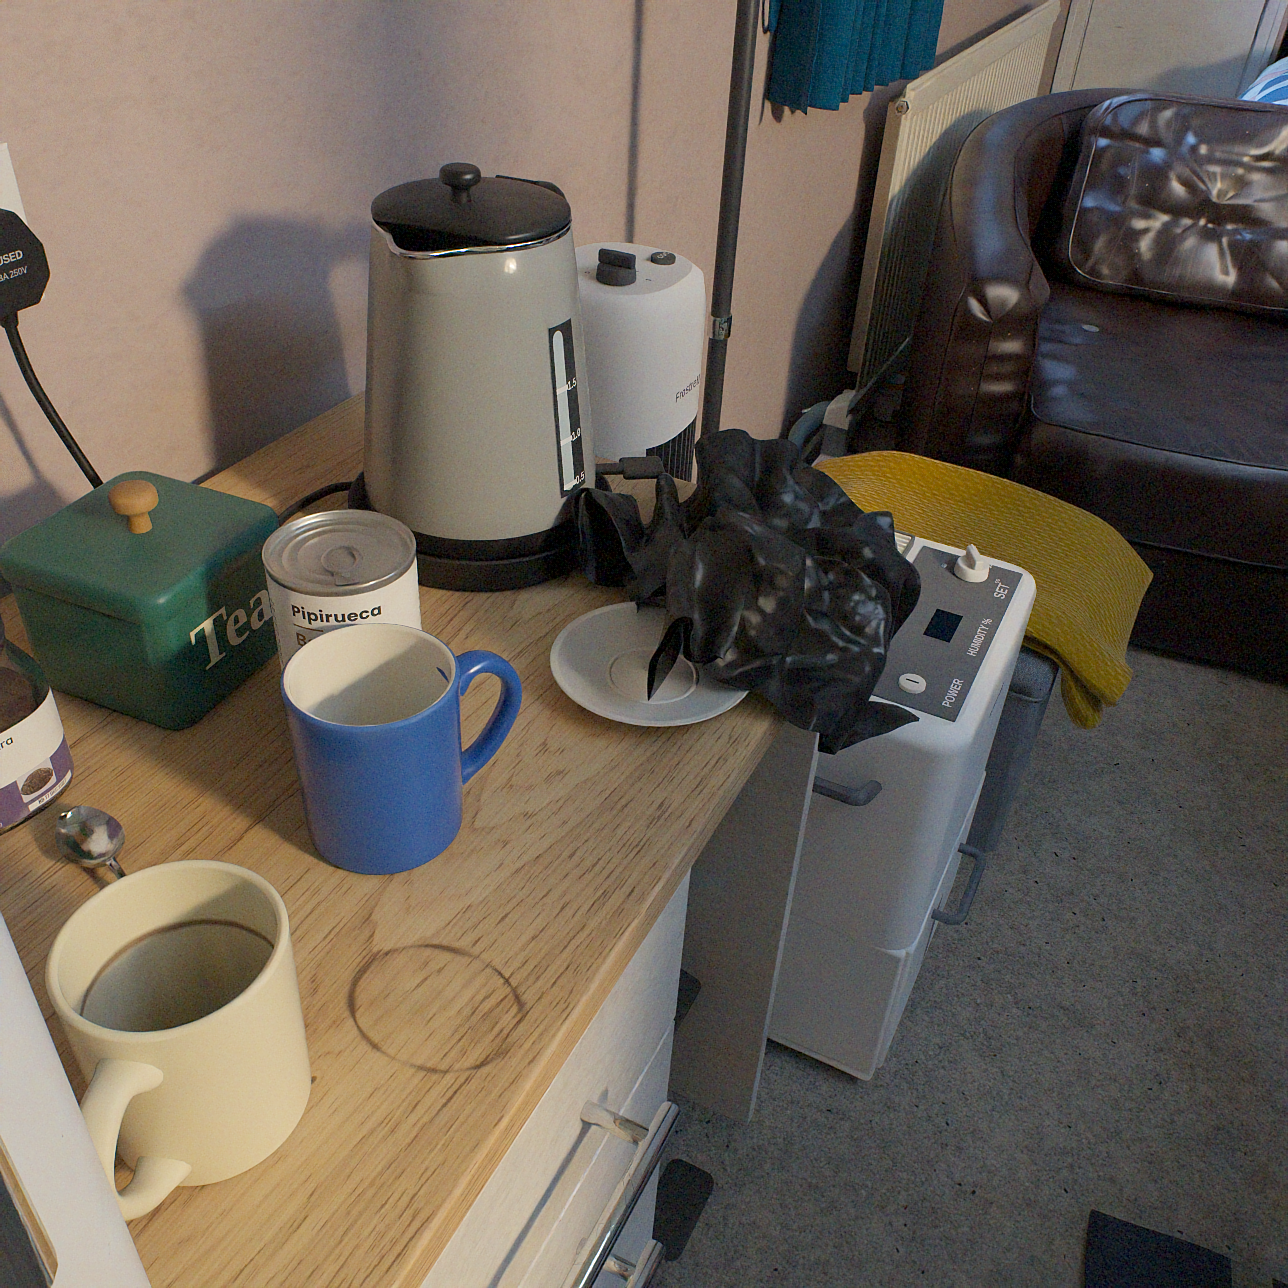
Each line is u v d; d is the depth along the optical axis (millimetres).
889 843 1096
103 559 617
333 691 583
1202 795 1722
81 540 630
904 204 2174
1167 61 3490
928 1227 1189
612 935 552
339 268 960
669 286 1008
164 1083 402
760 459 849
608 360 1005
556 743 656
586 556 766
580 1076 558
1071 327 2055
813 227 2010
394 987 522
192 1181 440
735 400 1921
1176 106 2079
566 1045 517
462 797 593
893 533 842
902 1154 1250
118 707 650
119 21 714
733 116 1199
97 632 620
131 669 626
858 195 2187
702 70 1446
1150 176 2099
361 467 894
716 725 676
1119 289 2180
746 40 1157
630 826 608
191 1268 423
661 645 667
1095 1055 1360
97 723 650
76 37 692
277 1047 430
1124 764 1768
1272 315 2114
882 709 800
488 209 688
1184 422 1772
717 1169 1226
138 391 813
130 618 600
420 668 583
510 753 648
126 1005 463
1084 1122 1291
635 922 559
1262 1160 1266
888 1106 1294
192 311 835
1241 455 1713
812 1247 1167
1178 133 2082
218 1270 423
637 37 1279
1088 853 1617
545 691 692
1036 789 1714
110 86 722
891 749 1039
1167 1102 1316
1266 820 1687
